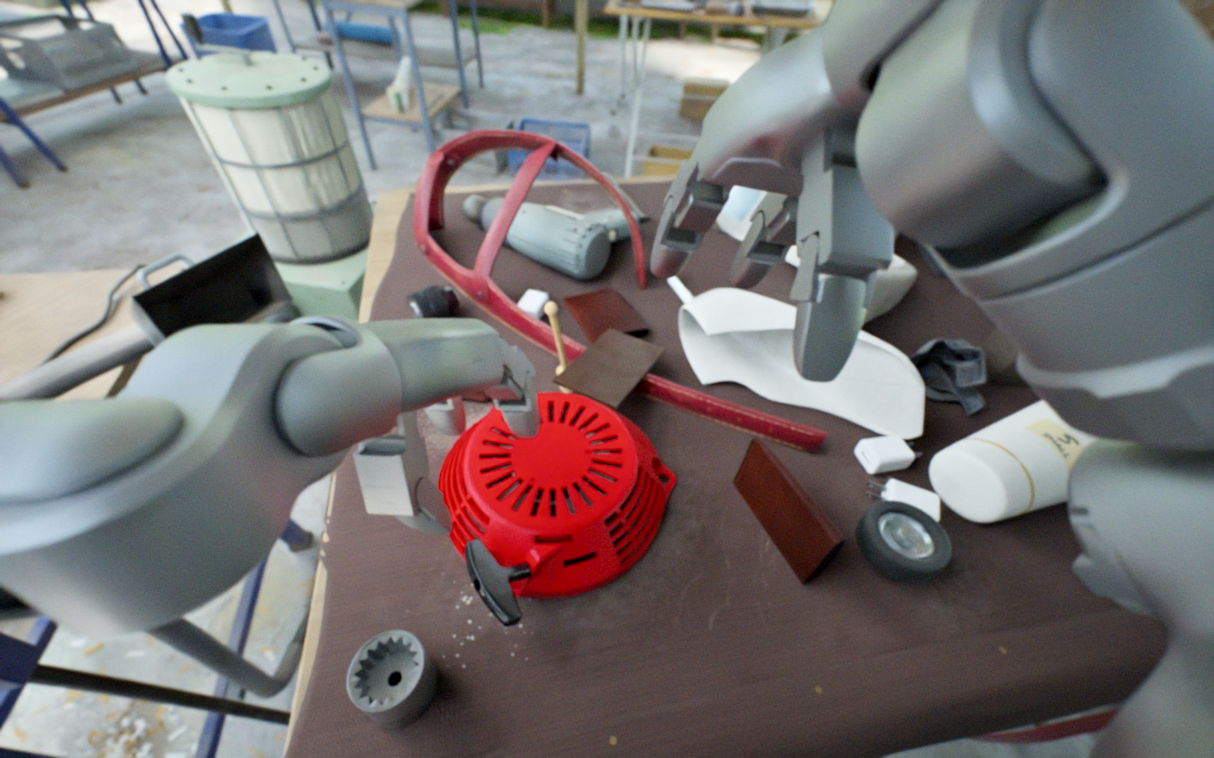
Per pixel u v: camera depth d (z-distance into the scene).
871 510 0.407
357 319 1.318
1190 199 0.118
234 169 1.158
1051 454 0.422
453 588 0.395
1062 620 0.396
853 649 0.378
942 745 1.091
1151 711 0.129
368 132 3.178
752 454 0.428
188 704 0.624
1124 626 0.396
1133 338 0.132
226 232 2.323
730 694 0.349
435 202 0.729
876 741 0.349
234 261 0.628
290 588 1.245
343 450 0.194
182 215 2.400
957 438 0.521
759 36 5.208
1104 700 0.390
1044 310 0.140
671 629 0.381
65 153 2.739
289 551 1.311
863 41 0.163
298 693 0.346
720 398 0.546
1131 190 0.119
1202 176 0.117
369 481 0.251
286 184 1.183
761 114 0.209
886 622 0.392
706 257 0.739
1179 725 0.122
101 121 3.035
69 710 1.079
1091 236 0.125
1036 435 0.433
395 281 0.667
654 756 0.324
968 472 0.433
